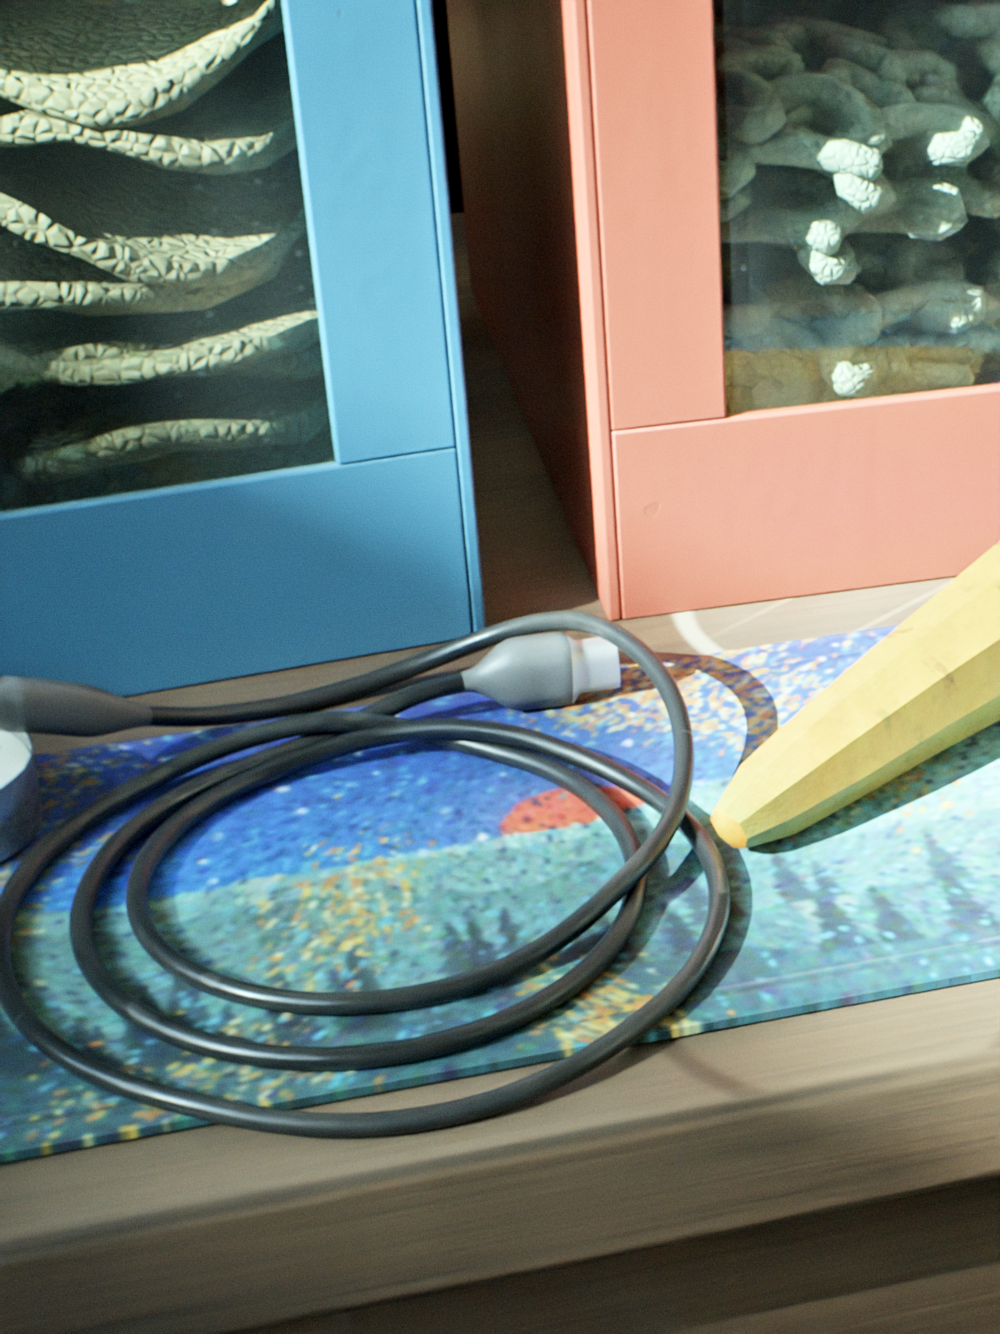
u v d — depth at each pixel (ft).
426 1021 1.603
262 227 1.899
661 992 1.604
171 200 1.918
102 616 1.886
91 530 1.852
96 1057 1.573
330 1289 1.533
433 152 1.802
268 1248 1.505
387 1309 1.630
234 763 1.811
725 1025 1.608
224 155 1.777
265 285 1.984
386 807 1.794
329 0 1.728
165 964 1.632
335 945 1.665
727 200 1.930
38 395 2.058
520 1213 1.546
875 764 1.771
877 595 2.055
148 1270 1.488
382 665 1.964
